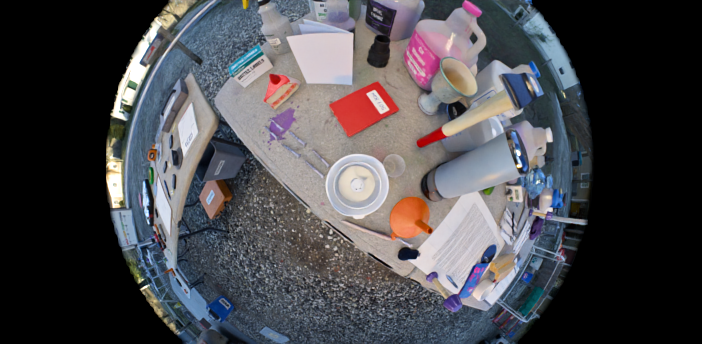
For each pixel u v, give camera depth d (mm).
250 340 879
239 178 1099
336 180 311
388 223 351
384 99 359
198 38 1320
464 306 985
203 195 958
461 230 348
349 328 991
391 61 381
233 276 1033
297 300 1024
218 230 946
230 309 871
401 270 341
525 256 327
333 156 361
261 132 365
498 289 314
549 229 1013
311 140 364
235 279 1023
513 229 304
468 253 341
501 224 334
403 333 969
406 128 367
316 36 204
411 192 356
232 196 1073
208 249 1040
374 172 301
